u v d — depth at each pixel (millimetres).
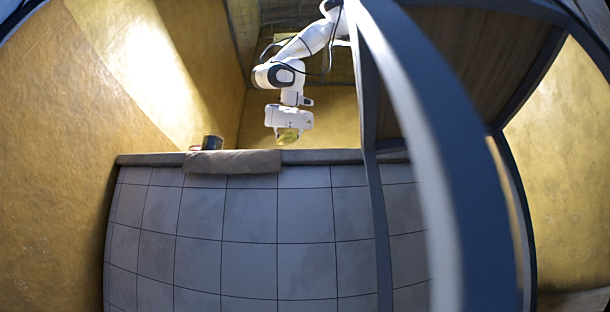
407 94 78
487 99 280
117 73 518
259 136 2214
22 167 159
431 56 77
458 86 66
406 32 89
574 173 309
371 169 412
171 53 870
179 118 1027
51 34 184
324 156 546
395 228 478
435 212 62
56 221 256
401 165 563
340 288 413
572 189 314
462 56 208
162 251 444
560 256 301
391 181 540
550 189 465
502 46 168
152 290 386
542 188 524
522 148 687
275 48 3017
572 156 325
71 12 223
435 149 60
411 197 515
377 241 344
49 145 256
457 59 215
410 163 565
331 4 615
